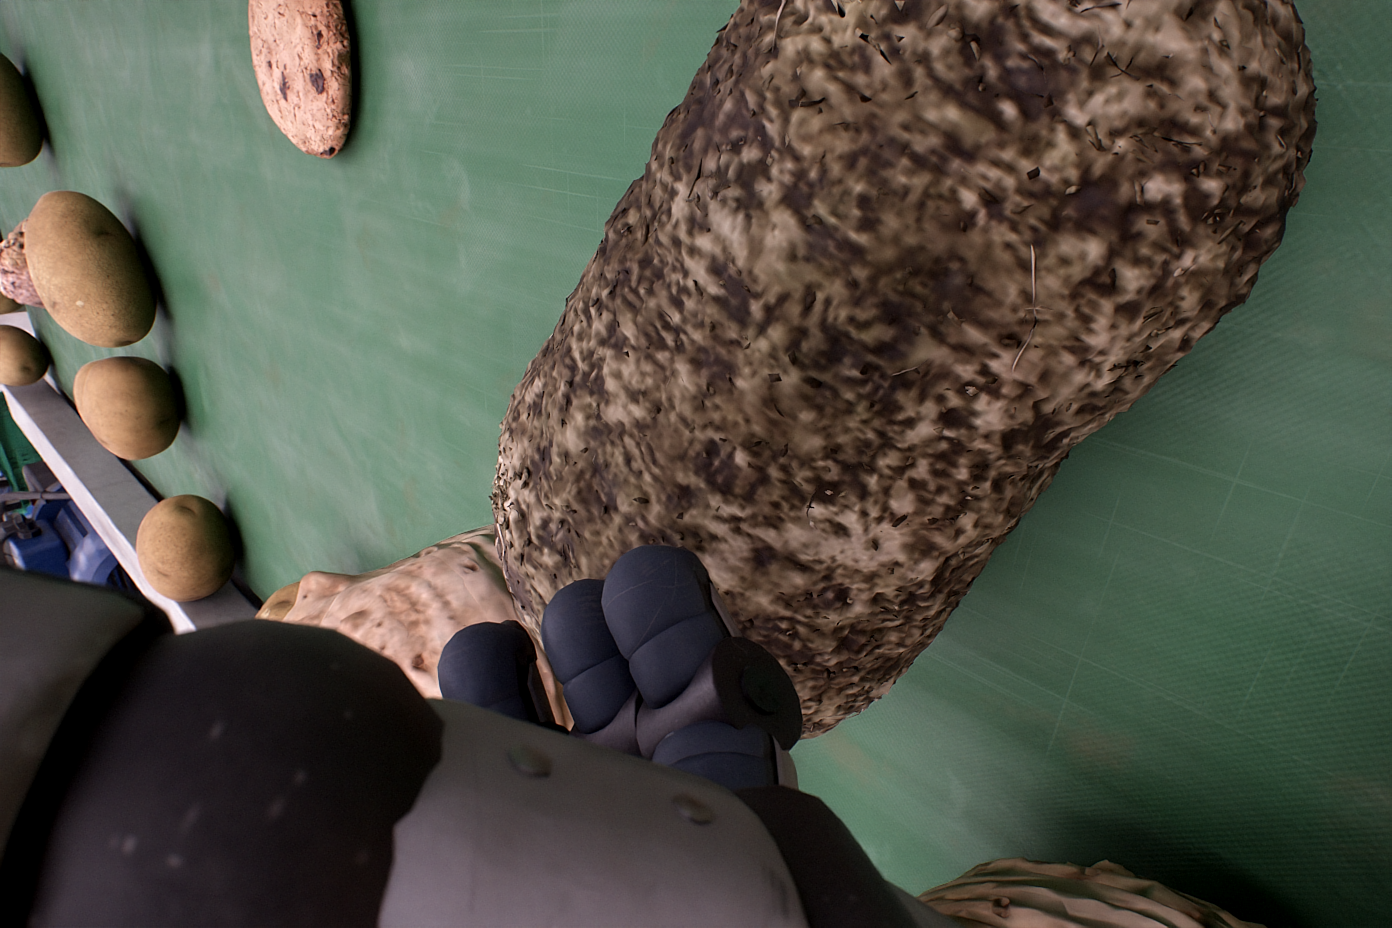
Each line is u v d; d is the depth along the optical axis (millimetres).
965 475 101
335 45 284
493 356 291
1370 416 123
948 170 81
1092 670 166
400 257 316
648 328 107
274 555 570
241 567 648
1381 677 132
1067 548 162
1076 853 182
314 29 283
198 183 450
